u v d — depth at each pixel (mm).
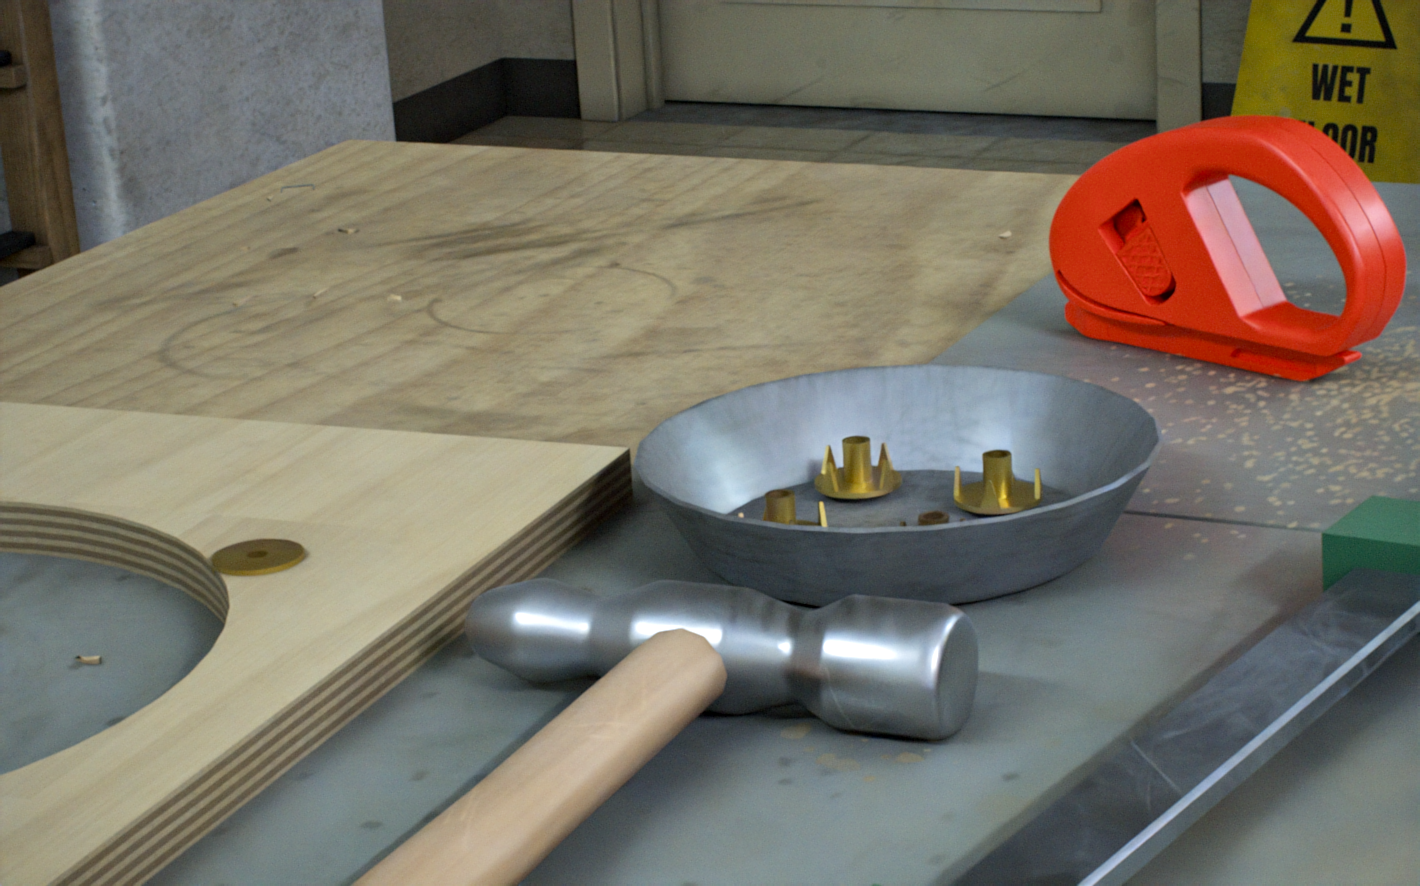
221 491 707
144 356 870
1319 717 584
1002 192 982
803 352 835
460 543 665
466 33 4781
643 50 4858
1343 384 768
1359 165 3835
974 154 4480
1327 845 534
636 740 559
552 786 536
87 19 3017
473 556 657
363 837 561
